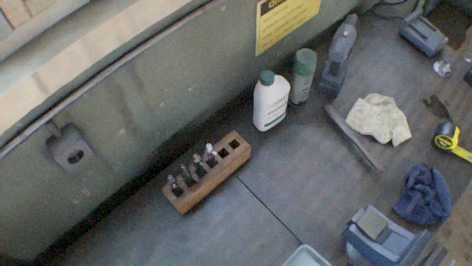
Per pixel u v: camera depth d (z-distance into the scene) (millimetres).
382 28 1270
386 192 948
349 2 1273
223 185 967
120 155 873
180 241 889
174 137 1018
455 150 1002
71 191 810
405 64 1181
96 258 860
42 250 873
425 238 712
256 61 1068
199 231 903
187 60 818
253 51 1013
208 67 903
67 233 919
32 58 531
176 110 930
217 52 885
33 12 511
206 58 869
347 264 852
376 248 762
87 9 586
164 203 941
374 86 1131
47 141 636
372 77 1150
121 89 715
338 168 988
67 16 580
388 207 926
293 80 992
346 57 914
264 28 960
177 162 1002
